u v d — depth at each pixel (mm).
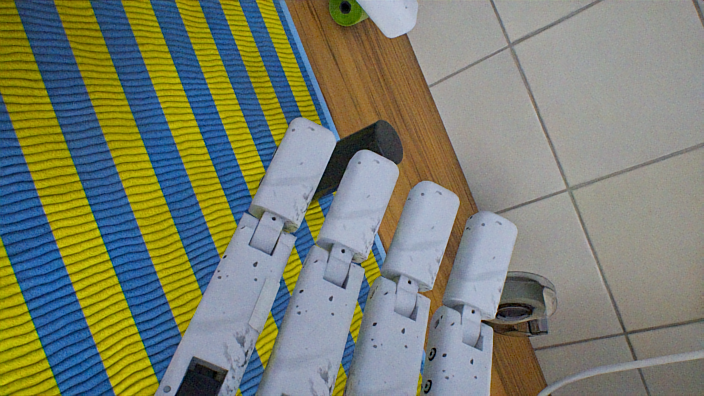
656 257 485
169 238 248
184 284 247
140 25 276
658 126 464
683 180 462
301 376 114
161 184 254
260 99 334
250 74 334
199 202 269
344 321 126
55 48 233
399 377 123
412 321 134
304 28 409
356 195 142
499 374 480
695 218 462
